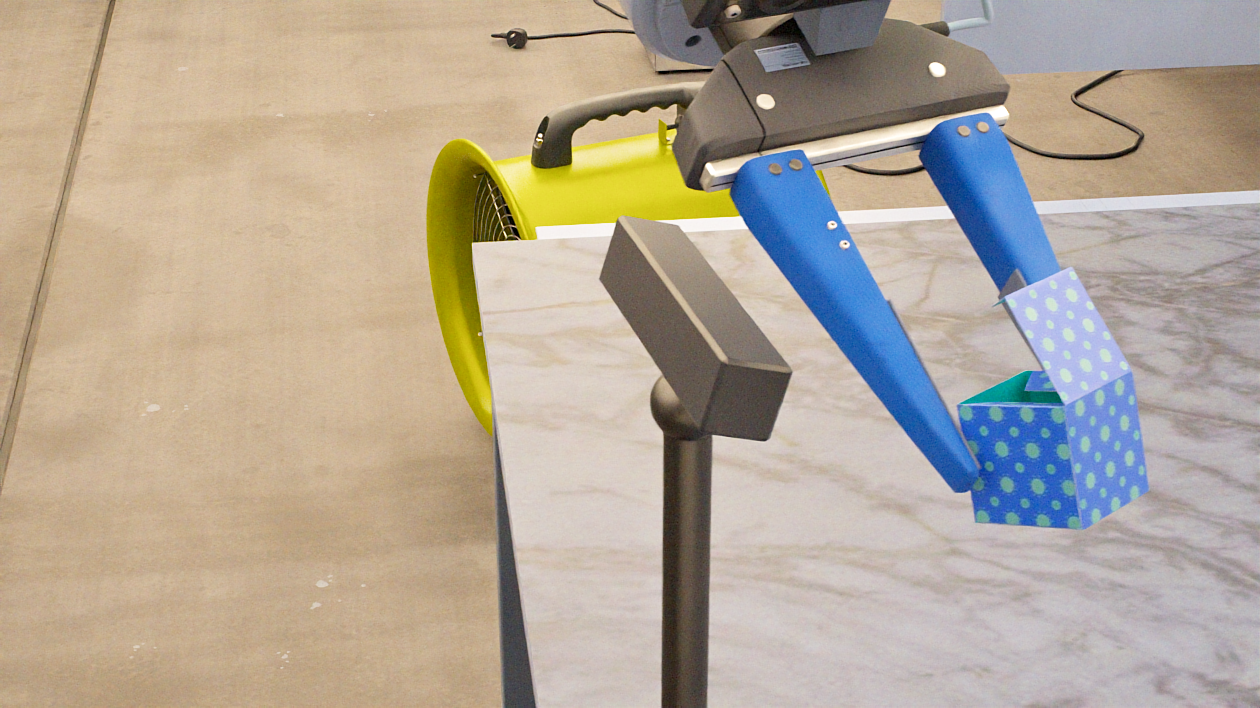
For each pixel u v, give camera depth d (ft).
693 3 2.183
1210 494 4.242
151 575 8.223
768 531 4.122
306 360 9.798
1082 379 2.086
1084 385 2.084
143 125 12.394
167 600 8.072
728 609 3.887
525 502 4.217
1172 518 4.163
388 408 9.395
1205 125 12.384
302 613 7.995
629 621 3.854
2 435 9.215
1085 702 3.640
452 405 9.419
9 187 11.585
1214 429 4.473
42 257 10.791
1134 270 5.162
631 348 4.801
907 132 2.356
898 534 4.112
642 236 2.600
